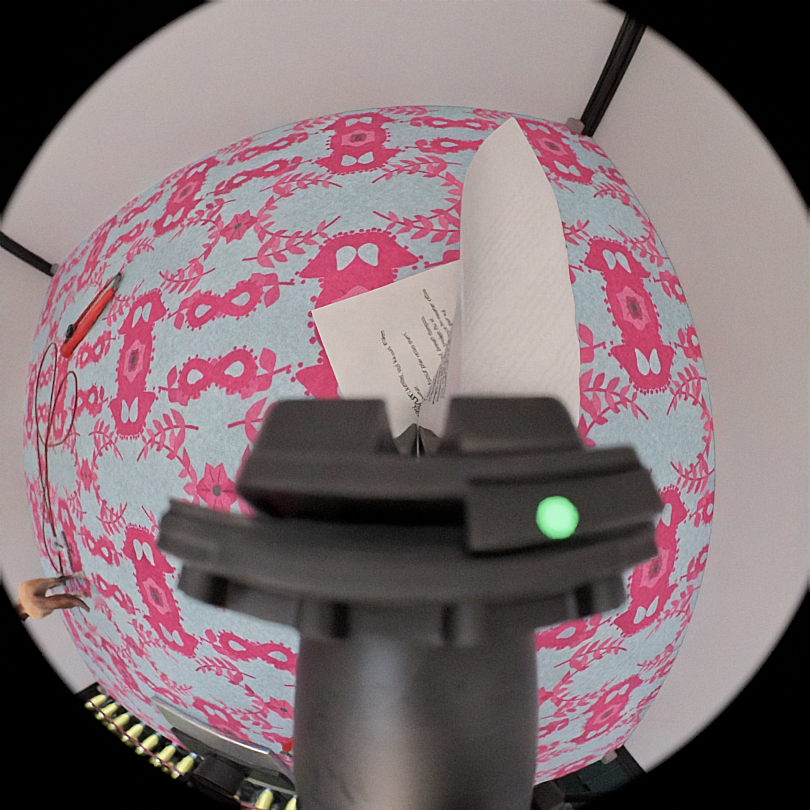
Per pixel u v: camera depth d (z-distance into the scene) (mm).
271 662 140
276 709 129
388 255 185
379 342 173
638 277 183
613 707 115
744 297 105
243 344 177
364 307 176
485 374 160
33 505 149
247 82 138
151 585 147
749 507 102
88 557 146
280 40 94
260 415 169
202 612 146
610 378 170
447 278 180
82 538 150
